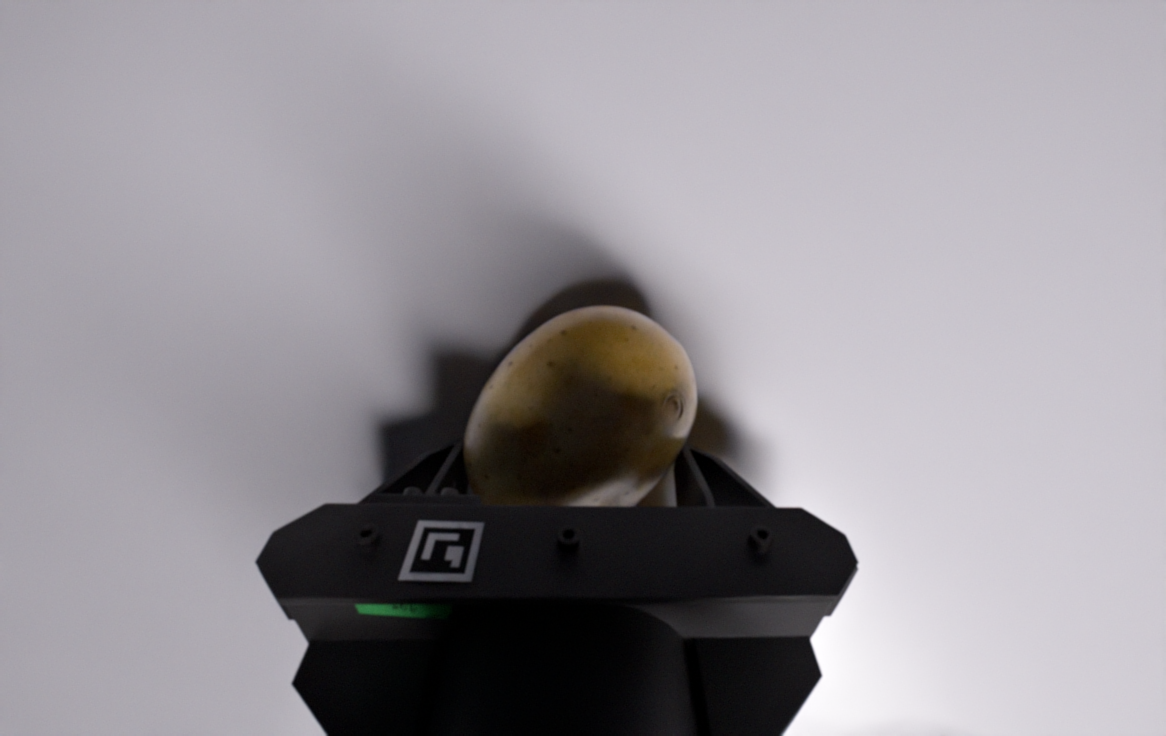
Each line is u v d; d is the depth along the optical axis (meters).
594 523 0.104
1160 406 0.189
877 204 0.193
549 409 0.141
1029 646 0.194
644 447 0.145
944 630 0.196
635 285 0.199
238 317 0.208
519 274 0.201
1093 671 0.193
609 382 0.140
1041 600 0.194
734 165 0.196
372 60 0.202
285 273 0.207
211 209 0.208
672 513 0.107
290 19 0.204
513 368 0.149
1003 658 0.195
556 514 0.106
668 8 0.196
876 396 0.195
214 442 0.210
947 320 0.193
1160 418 0.190
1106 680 0.193
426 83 0.201
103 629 0.215
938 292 0.193
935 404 0.194
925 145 0.192
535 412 0.142
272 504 0.209
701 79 0.196
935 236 0.192
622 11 0.197
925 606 0.196
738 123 0.195
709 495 0.141
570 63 0.198
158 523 0.212
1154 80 0.187
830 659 0.198
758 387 0.197
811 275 0.195
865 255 0.194
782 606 0.113
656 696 0.098
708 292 0.197
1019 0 0.189
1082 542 0.192
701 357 0.198
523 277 0.201
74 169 0.210
